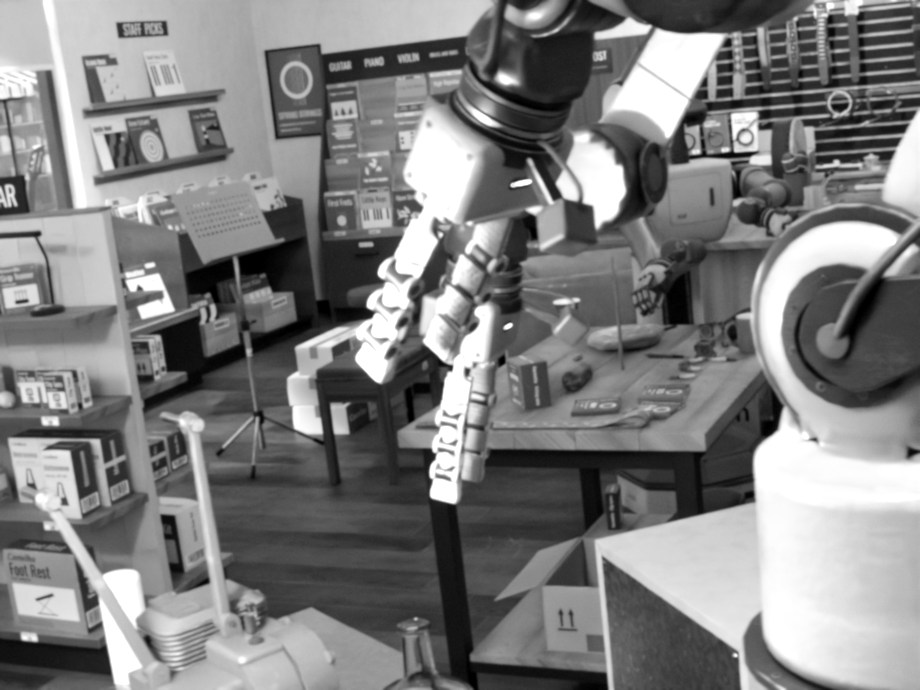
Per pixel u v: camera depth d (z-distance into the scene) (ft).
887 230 1.878
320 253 32.557
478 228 2.769
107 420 13.739
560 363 12.462
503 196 2.524
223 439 21.825
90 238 13.299
